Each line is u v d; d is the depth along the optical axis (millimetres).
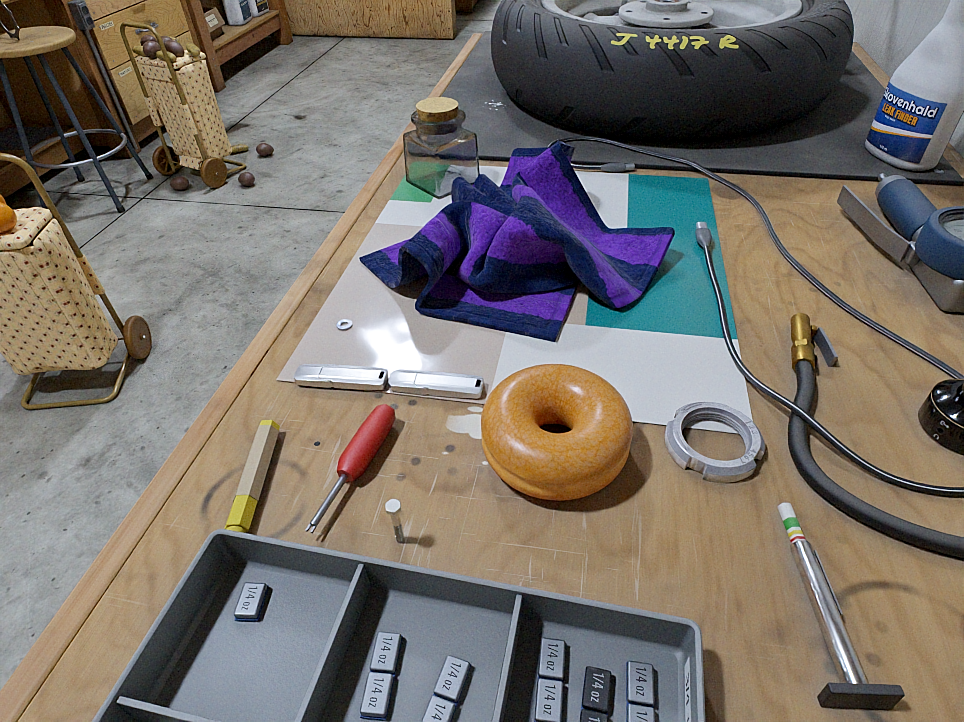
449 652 299
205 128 2543
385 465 389
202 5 3708
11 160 1419
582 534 348
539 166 558
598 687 279
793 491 366
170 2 3020
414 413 422
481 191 589
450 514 361
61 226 1538
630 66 665
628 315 495
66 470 1511
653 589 323
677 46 651
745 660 295
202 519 362
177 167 2743
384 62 3915
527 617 308
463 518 358
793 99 694
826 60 690
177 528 358
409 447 399
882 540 341
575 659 295
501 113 816
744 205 627
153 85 2471
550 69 714
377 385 433
